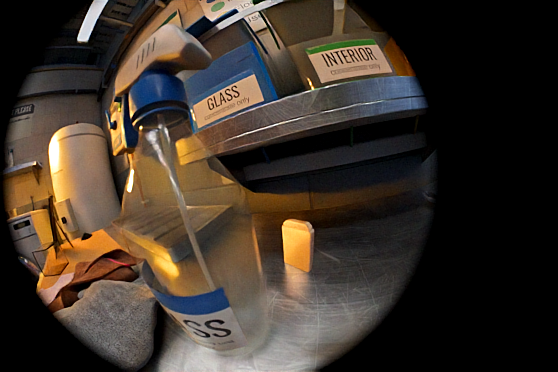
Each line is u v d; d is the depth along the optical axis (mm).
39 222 369
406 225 88
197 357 58
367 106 85
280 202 361
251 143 167
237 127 172
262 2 108
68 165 560
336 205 278
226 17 147
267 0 102
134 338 57
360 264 103
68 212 517
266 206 385
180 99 71
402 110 56
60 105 732
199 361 53
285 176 341
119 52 660
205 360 54
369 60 69
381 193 202
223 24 152
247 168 344
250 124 162
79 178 609
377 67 66
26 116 388
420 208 80
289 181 338
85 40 372
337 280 104
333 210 263
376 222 149
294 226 155
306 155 264
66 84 740
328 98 108
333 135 257
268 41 273
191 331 53
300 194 327
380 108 75
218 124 185
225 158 293
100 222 678
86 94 978
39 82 422
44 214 497
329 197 286
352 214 213
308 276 133
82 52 1319
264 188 379
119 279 150
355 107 93
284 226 169
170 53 54
